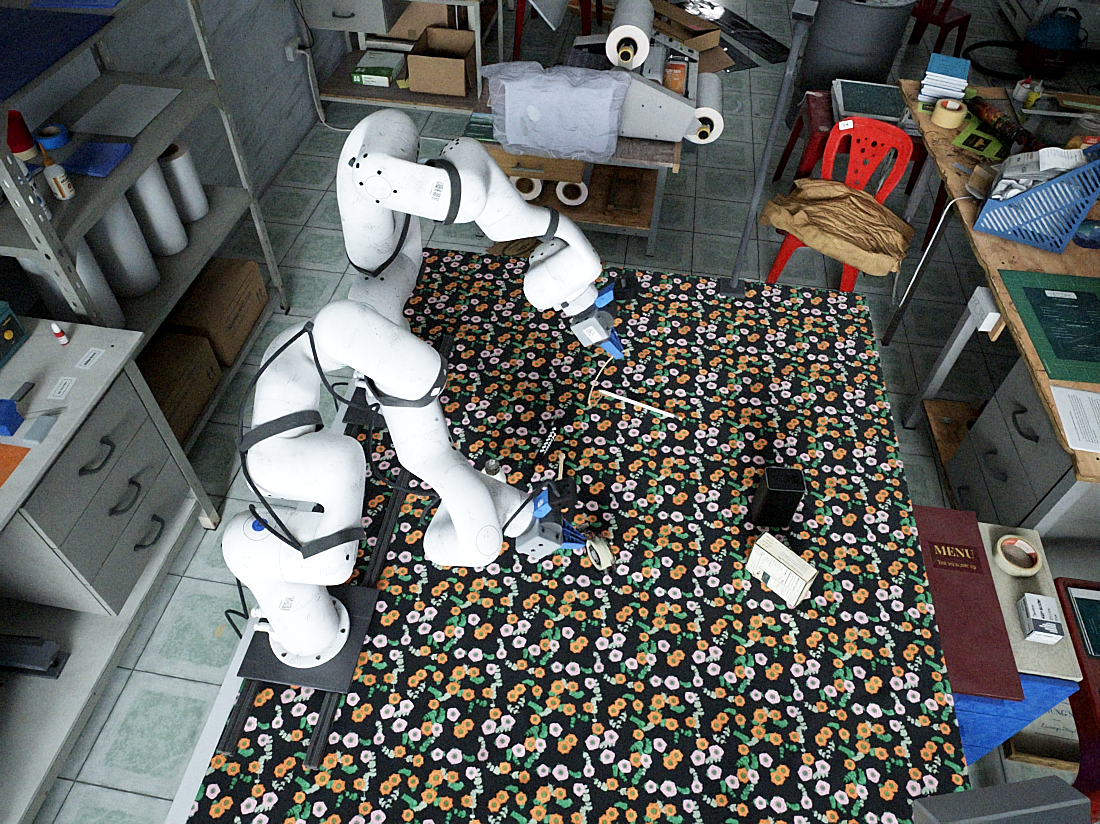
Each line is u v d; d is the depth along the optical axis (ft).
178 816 3.490
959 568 5.489
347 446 3.309
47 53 5.626
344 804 3.538
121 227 7.036
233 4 10.470
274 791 3.566
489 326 5.750
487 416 5.154
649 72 9.794
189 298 8.838
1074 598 5.813
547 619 4.185
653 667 4.019
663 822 3.523
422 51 13.520
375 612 4.186
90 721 6.621
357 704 3.849
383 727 3.777
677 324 5.820
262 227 9.190
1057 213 7.444
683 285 6.134
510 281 6.110
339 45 14.134
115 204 6.891
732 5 17.763
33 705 6.119
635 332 5.748
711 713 3.865
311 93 13.261
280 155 12.454
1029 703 5.270
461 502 3.513
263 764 3.644
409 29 14.214
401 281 4.447
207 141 10.323
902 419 9.177
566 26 16.693
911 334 10.266
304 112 13.097
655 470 4.887
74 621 6.611
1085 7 15.490
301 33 12.577
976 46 16.095
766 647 4.108
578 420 5.151
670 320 5.849
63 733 5.982
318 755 3.617
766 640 4.135
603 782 3.633
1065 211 7.163
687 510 4.688
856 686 3.976
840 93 11.016
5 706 6.106
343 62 14.100
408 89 13.362
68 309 6.727
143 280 7.485
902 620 4.232
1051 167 7.024
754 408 5.265
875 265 9.545
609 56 9.822
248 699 3.783
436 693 3.897
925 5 15.053
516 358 5.530
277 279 9.772
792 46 4.645
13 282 7.363
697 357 5.586
